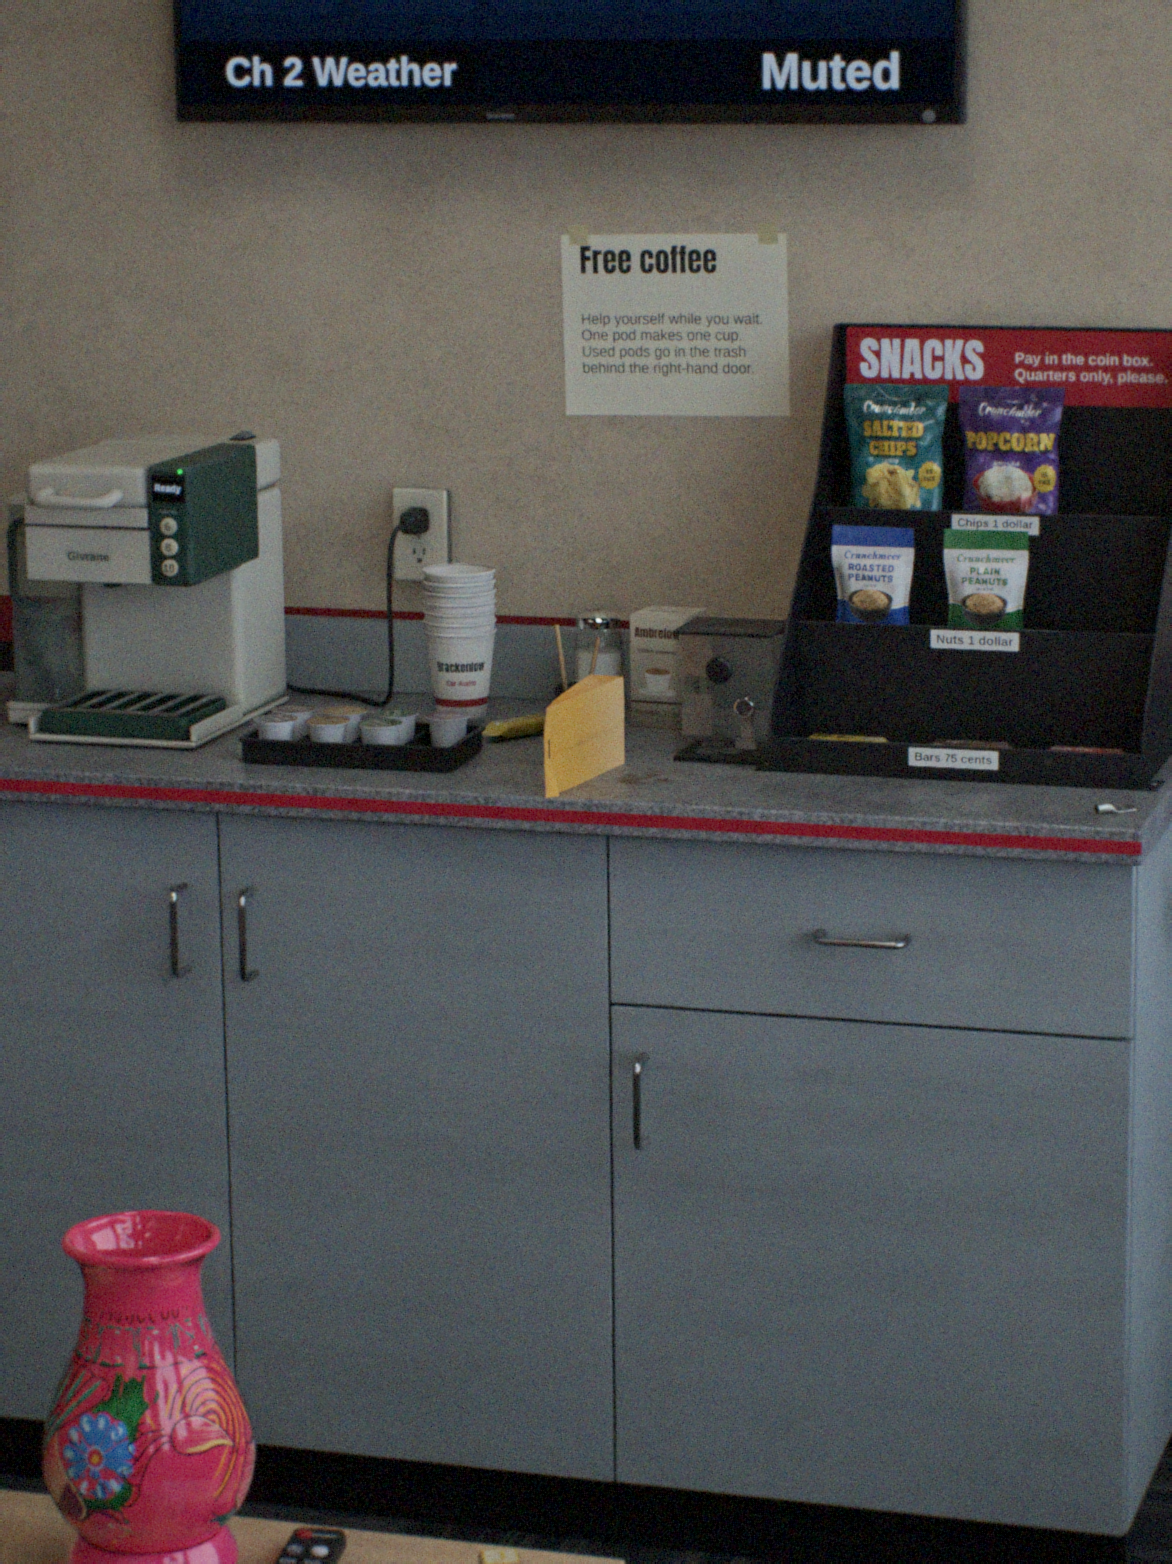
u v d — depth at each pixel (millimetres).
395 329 4830
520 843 4350
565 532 4818
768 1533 4507
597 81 4612
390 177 4792
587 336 4758
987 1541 4429
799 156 4638
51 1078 4583
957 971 4231
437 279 4801
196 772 4452
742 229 4676
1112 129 4523
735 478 4740
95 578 4569
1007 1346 4301
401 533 4851
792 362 4691
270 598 4763
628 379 4754
